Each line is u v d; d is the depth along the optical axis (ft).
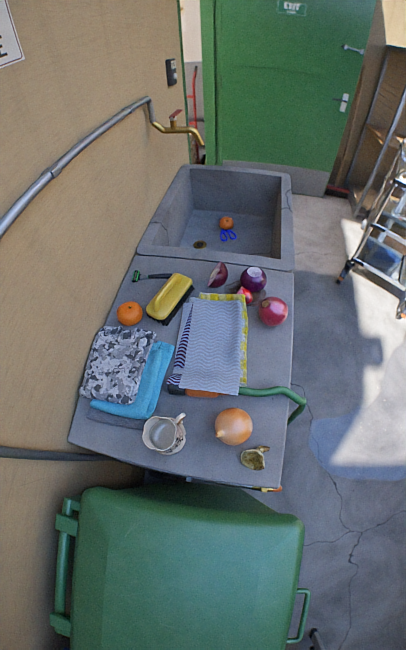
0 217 0.910
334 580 2.962
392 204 4.613
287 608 1.015
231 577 1.122
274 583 1.101
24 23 0.439
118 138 1.708
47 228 1.275
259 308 2.067
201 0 2.654
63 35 0.690
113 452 1.699
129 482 3.244
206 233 3.843
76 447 1.894
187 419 1.824
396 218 4.363
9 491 1.081
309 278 5.862
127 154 1.931
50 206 1.245
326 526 3.477
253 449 1.578
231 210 4.050
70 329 1.716
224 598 1.050
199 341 2.039
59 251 1.440
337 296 5.628
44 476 1.444
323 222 6.871
